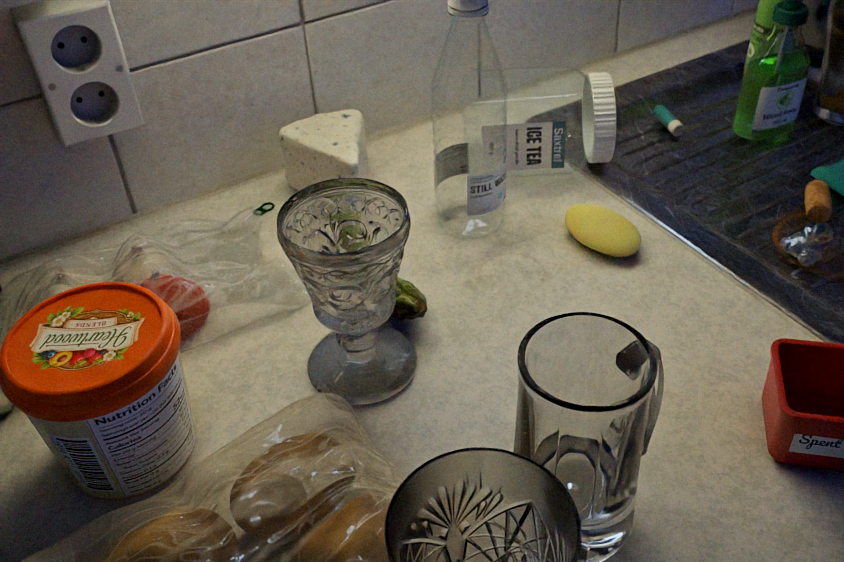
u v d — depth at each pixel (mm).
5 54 687
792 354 589
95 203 800
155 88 769
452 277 741
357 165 768
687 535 534
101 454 536
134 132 782
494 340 678
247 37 791
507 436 602
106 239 807
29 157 743
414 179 863
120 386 507
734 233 785
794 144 899
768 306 693
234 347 684
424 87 930
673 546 529
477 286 730
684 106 972
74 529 557
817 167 864
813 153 884
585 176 853
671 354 657
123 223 823
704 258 743
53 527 559
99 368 515
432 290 728
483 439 601
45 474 593
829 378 596
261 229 808
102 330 542
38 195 767
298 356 673
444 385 642
